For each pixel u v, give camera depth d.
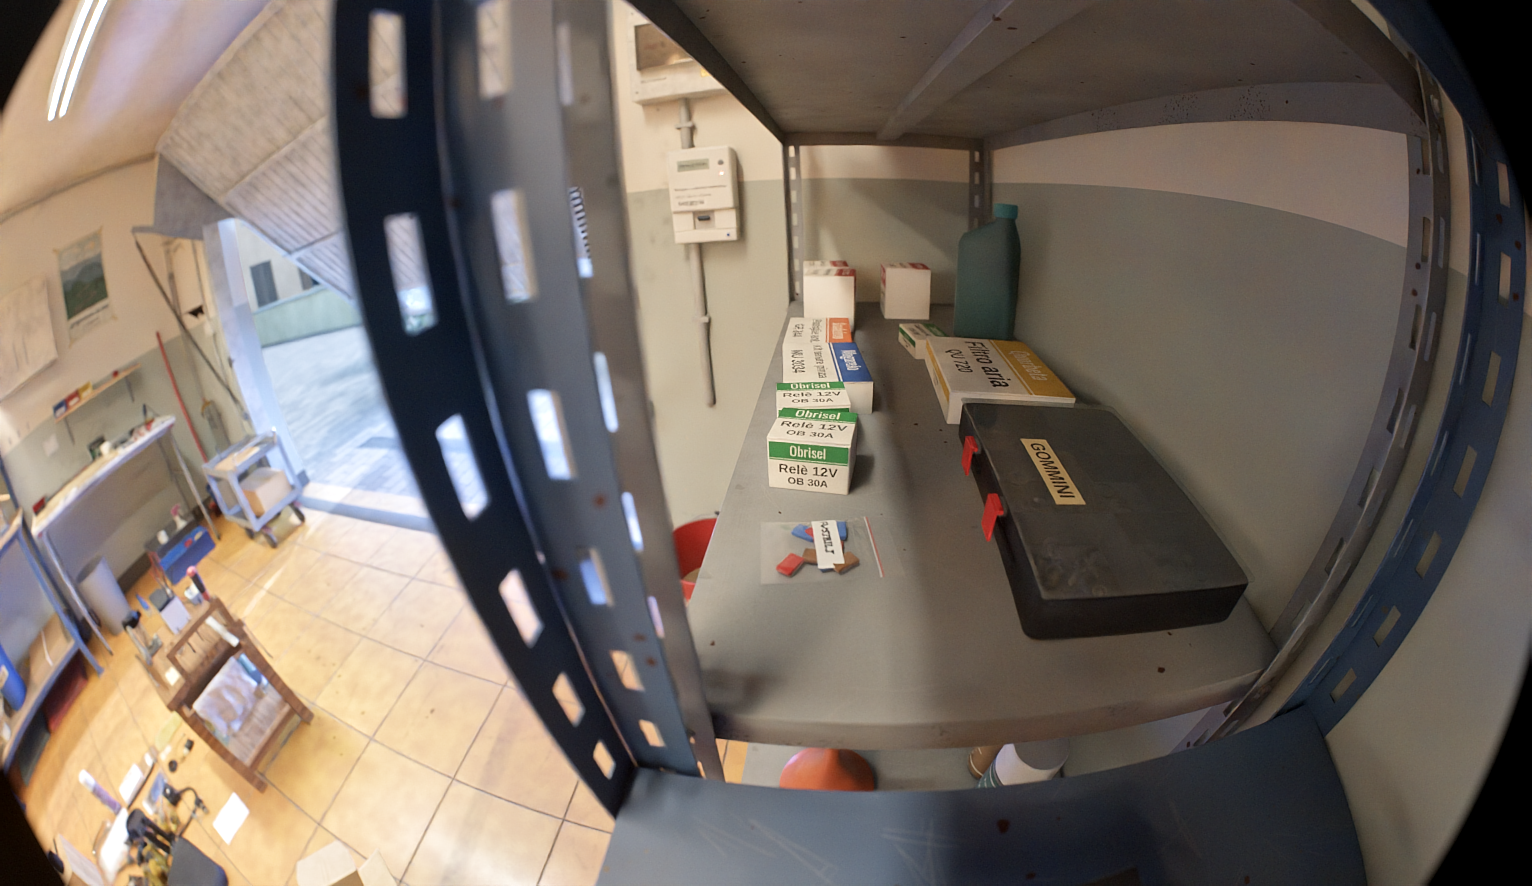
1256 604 0.230
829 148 1.016
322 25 0.798
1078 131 0.470
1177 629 0.237
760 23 0.276
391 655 1.281
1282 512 0.216
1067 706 0.214
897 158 1.001
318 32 0.822
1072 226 0.561
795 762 0.542
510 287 2.501
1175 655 0.220
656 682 0.175
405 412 0.094
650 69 0.915
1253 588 0.238
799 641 0.284
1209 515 0.309
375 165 0.075
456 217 0.102
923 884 0.147
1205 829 0.118
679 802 0.195
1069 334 0.609
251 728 0.793
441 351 0.105
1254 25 0.094
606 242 0.131
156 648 0.608
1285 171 0.171
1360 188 0.102
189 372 1.821
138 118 0.687
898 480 0.433
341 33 0.053
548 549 0.149
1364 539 0.121
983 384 0.517
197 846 0.412
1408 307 0.083
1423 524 0.076
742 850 0.172
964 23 0.246
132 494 1.353
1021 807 0.170
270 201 1.526
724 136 1.037
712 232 1.096
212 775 0.658
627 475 0.167
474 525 0.119
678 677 0.221
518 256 2.226
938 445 0.483
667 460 1.490
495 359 0.119
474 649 1.341
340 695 1.100
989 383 0.519
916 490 0.417
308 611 1.408
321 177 1.483
